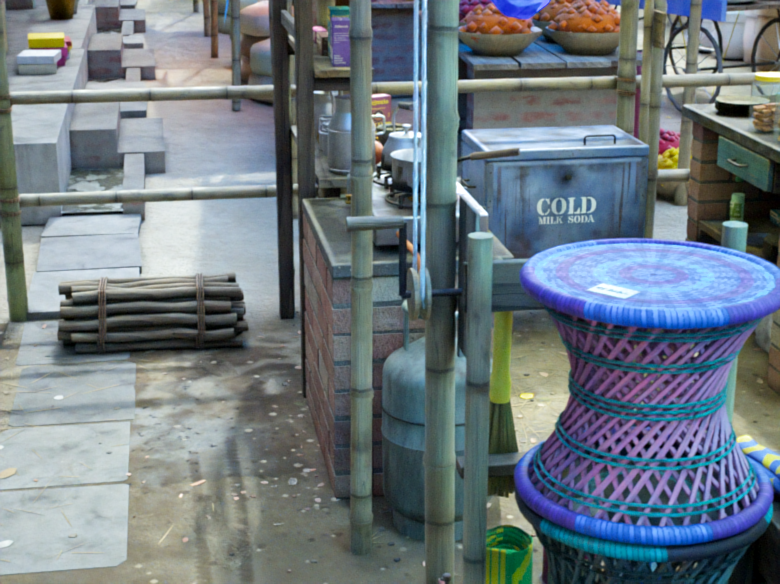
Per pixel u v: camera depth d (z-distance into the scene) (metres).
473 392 2.185
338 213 4.470
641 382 1.880
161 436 4.575
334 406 4.048
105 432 4.611
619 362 1.867
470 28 7.437
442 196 2.435
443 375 2.532
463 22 7.894
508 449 2.316
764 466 2.353
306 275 4.658
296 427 4.657
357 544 3.801
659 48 5.495
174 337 5.338
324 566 3.750
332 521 4.003
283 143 5.524
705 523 1.887
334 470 4.146
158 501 4.126
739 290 1.877
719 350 1.863
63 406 4.828
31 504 4.103
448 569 2.651
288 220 5.618
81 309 5.301
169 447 4.490
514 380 5.072
